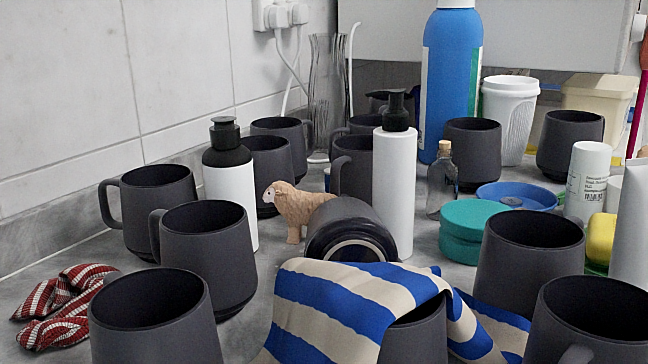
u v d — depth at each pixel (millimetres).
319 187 813
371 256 487
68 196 638
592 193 657
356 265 394
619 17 837
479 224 572
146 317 414
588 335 317
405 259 600
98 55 651
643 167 430
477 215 593
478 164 750
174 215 511
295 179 798
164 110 757
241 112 906
